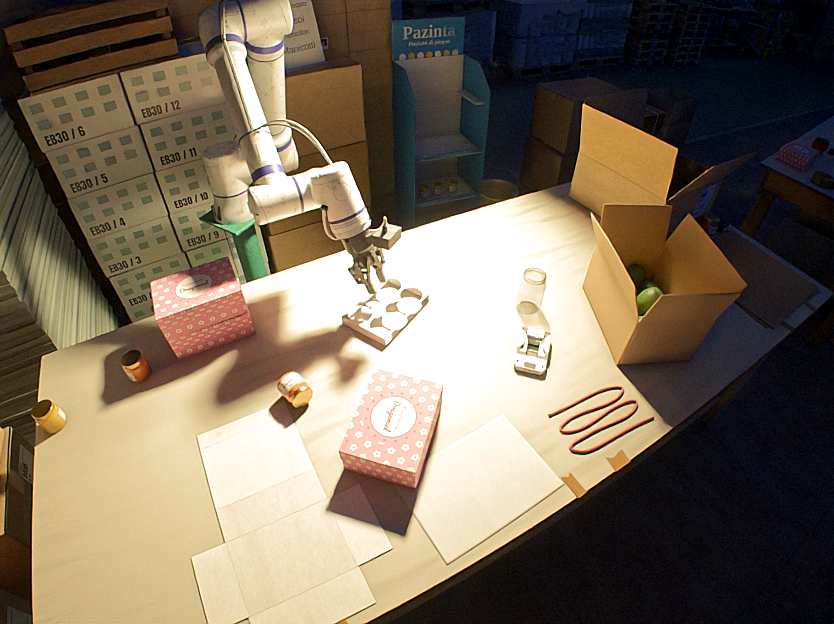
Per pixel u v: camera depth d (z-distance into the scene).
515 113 4.711
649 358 1.103
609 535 1.613
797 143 2.124
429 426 0.918
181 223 2.104
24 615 0.827
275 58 1.301
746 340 1.170
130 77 1.600
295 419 1.023
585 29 5.778
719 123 4.798
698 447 1.863
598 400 1.047
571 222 1.595
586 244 1.498
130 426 0.999
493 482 0.907
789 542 1.516
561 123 2.969
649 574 1.492
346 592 0.752
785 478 1.716
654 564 1.516
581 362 1.132
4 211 1.233
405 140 2.540
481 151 2.627
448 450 0.964
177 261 2.213
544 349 1.128
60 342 1.411
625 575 1.497
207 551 0.798
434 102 2.648
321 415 1.031
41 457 0.927
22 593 1.013
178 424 1.008
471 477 0.917
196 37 1.991
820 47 8.338
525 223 1.588
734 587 1.422
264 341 1.197
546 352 1.122
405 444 0.889
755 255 1.453
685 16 6.032
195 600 0.732
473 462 0.942
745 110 5.243
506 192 3.097
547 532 1.638
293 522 0.847
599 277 1.213
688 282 1.119
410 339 1.199
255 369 1.129
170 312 1.052
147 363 1.100
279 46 1.276
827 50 8.230
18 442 1.081
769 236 3.078
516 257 1.447
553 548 1.591
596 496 1.733
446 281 1.364
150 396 1.064
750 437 1.879
